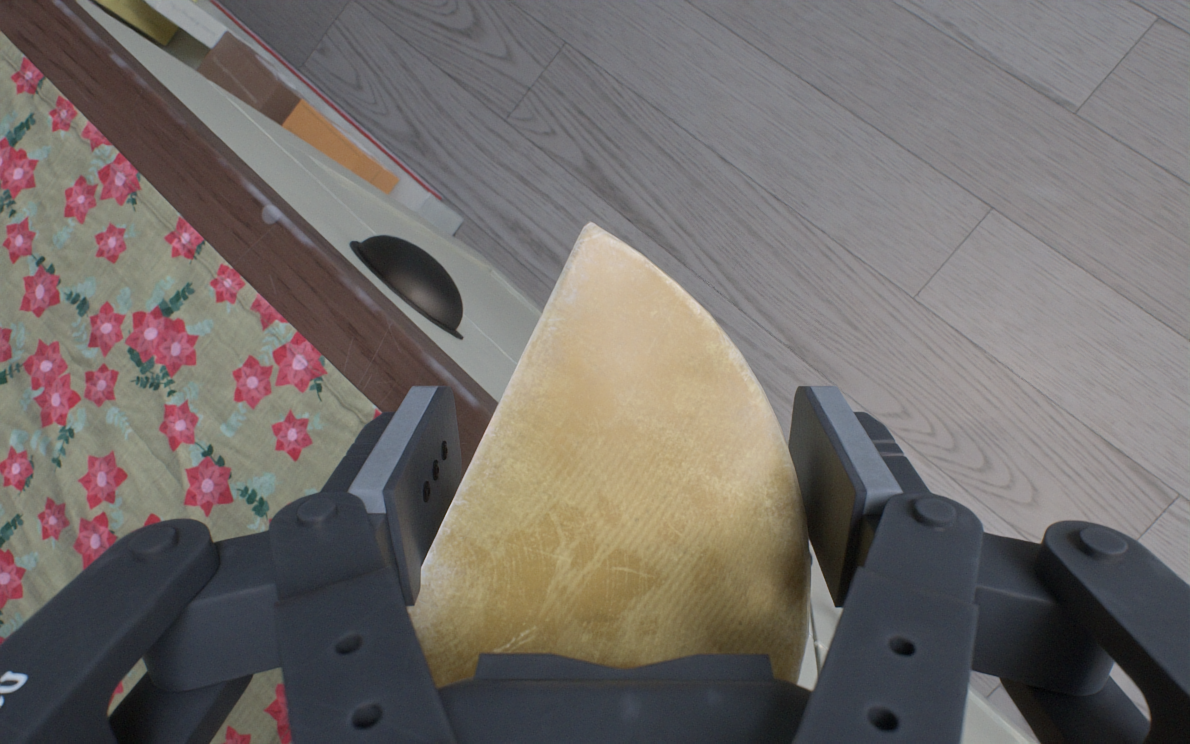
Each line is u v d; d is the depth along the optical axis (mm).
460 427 295
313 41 1399
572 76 1251
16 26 382
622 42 1233
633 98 1219
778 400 1112
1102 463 994
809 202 1128
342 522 90
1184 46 1015
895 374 1072
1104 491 990
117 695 325
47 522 344
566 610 113
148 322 340
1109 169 1025
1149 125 1017
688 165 1183
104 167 356
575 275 118
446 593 112
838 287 1105
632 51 1227
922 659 64
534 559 113
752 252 1143
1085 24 1050
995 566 90
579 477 115
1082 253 1024
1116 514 984
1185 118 1007
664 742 63
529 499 114
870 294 1092
